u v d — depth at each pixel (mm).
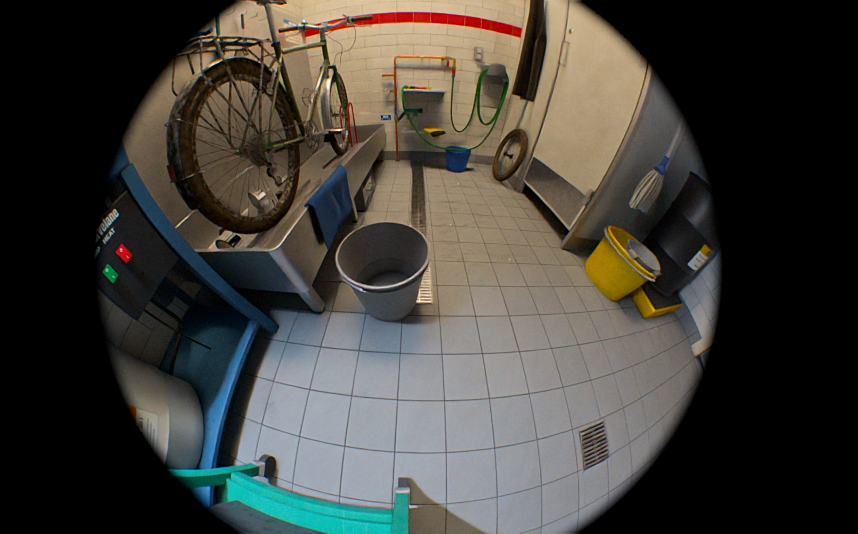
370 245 678
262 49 324
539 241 1011
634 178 556
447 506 300
